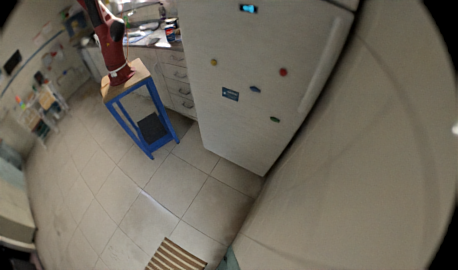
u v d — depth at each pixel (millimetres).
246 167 1211
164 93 1357
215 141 1135
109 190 1159
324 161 273
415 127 54
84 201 1063
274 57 424
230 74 579
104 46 549
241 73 548
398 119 82
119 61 664
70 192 1090
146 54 1009
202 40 503
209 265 860
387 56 101
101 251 816
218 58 542
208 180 1242
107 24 504
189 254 903
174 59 922
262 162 1007
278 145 772
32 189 974
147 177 1251
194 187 1209
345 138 213
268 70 475
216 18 400
